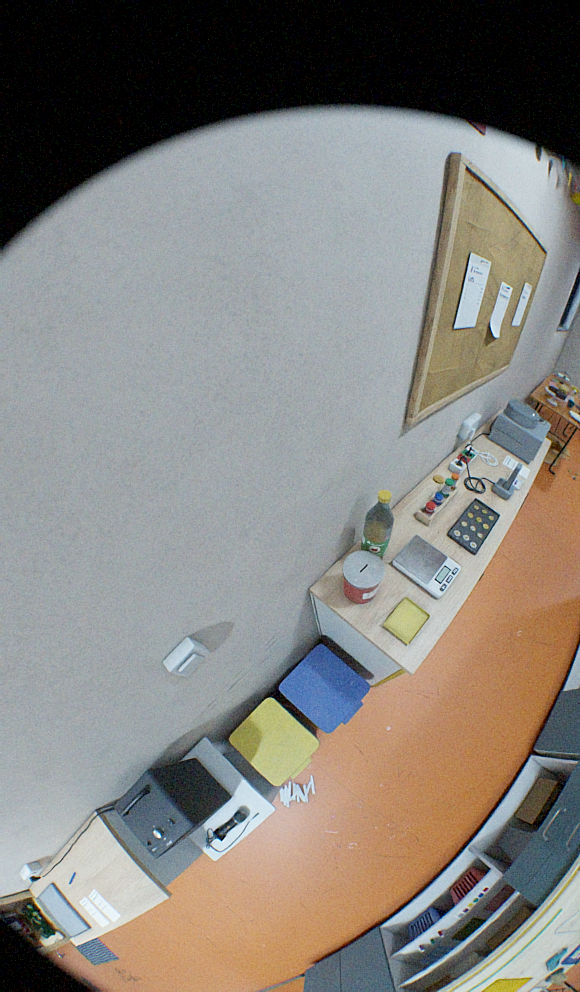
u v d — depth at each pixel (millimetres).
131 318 117
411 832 1194
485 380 834
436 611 851
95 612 282
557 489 2446
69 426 141
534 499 2335
